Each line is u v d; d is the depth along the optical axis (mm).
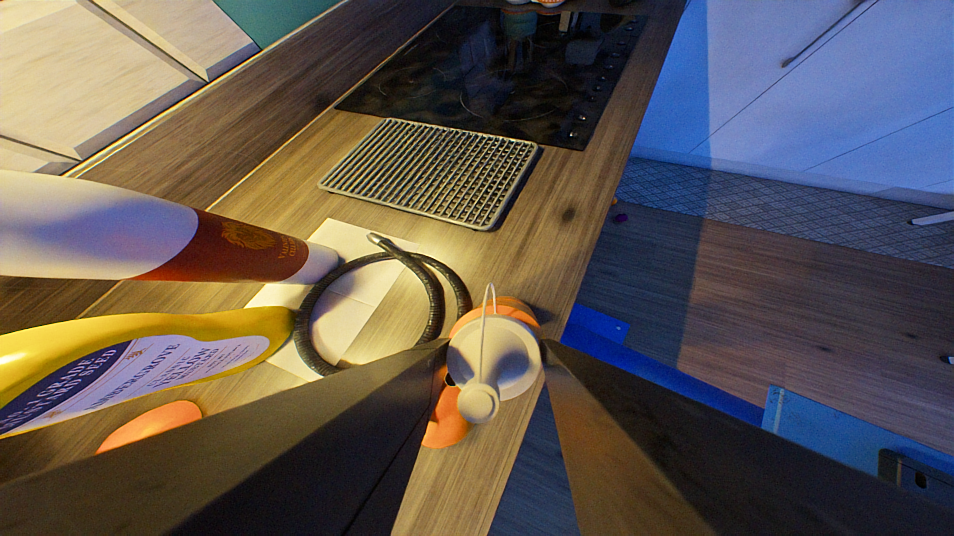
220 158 317
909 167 959
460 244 276
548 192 300
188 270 153
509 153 317
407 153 331
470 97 394
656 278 1098
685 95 951
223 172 326
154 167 271
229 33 283
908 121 812
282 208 321
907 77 708
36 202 101
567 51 434
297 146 376
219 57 284
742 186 1278
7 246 98
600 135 338
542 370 212
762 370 911
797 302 1008
